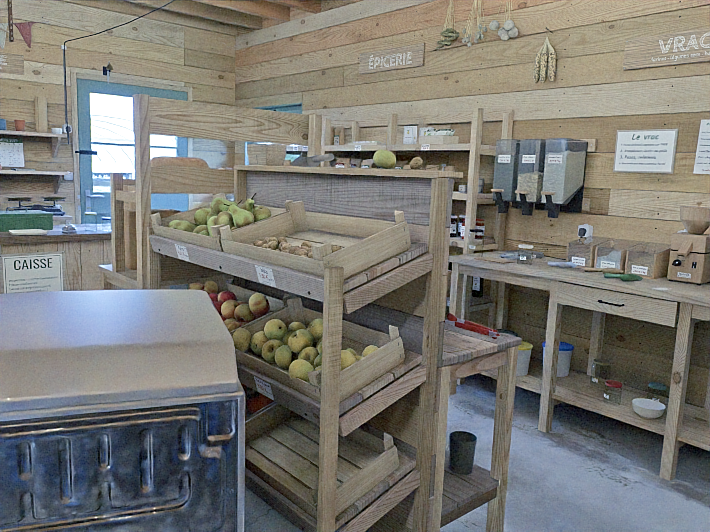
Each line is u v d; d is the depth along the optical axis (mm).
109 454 1141
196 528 1221
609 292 2829
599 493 2573
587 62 3436
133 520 1174
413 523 1777
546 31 3616
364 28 4806
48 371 1105
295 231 1972
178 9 5328
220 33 6174
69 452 1119
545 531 2279
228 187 2454
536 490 2578
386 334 1699
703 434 2709
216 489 1223
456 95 4159
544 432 3171
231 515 1259
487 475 2082
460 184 4192
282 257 1566
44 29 5111
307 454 1853
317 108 5331
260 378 1673
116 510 1171
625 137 3292
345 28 4977
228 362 1213
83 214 5524
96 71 5431
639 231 3285
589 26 3414
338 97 5105
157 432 1163
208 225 1936
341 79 5061
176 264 2351
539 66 3591
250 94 6144
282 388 1595
